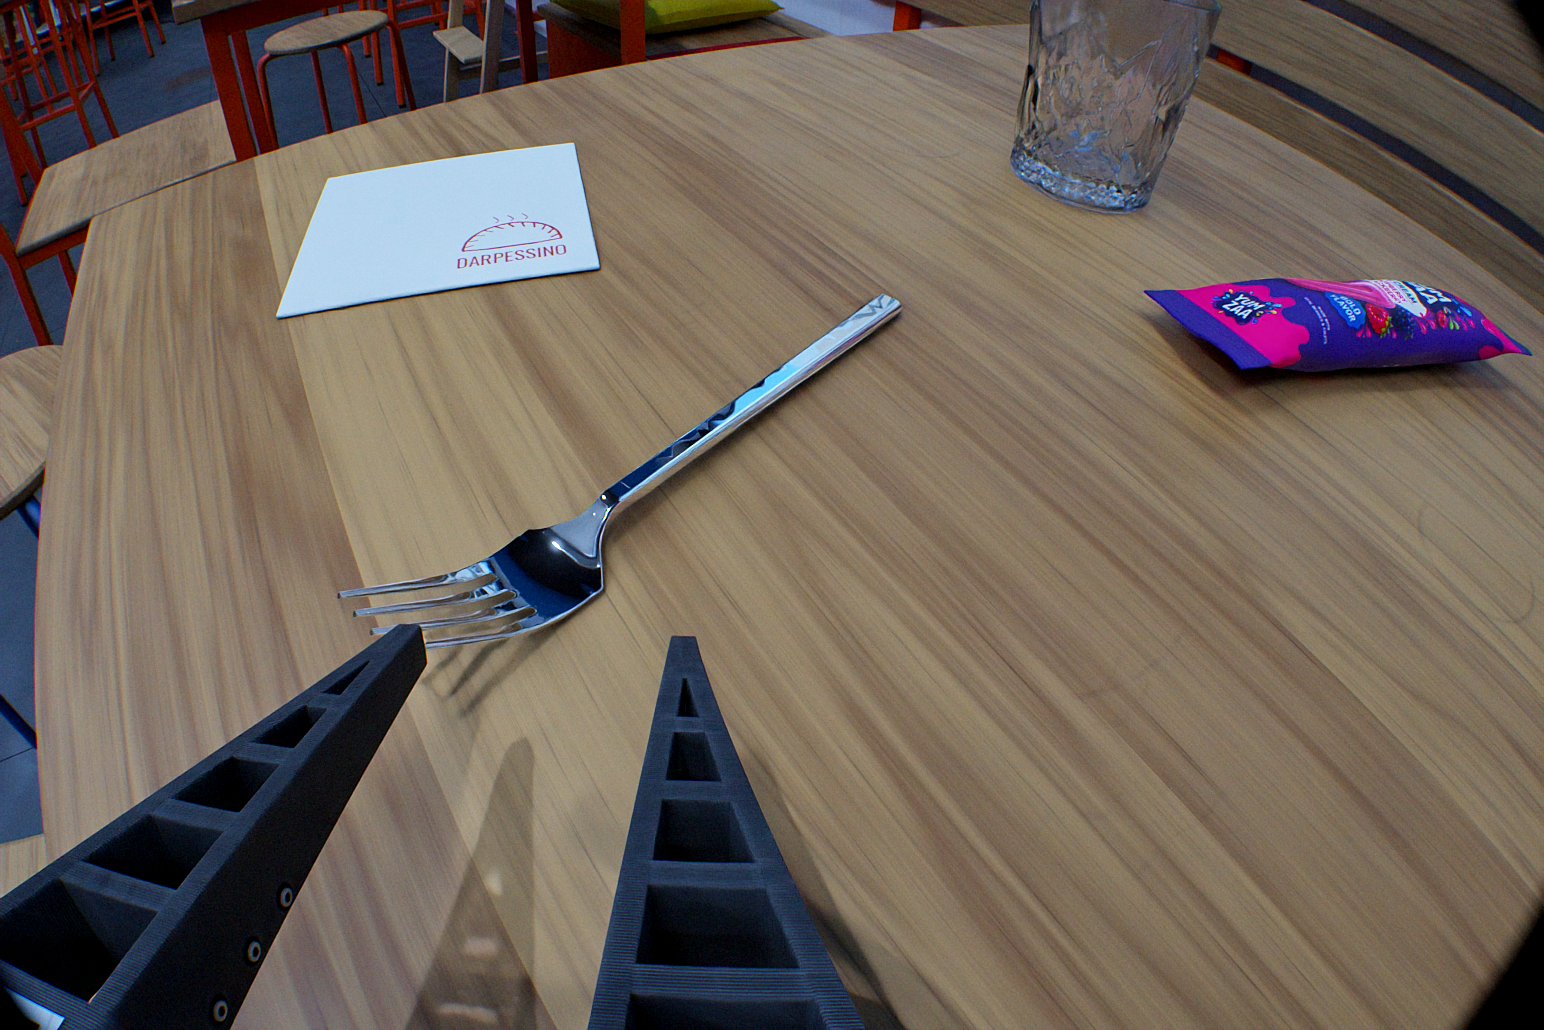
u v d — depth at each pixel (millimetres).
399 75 2295
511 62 2167
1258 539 207
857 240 309
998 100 447
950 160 373
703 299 275
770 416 234
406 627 126
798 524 205
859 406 239
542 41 2887
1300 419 247
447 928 131
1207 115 481
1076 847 147
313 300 266
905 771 159
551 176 337
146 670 162
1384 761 157
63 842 129
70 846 128
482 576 184
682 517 205
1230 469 227
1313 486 224
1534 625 184
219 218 319
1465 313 255
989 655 180
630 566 194
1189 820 150
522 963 128
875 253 303
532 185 330
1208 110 491
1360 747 160
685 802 88
